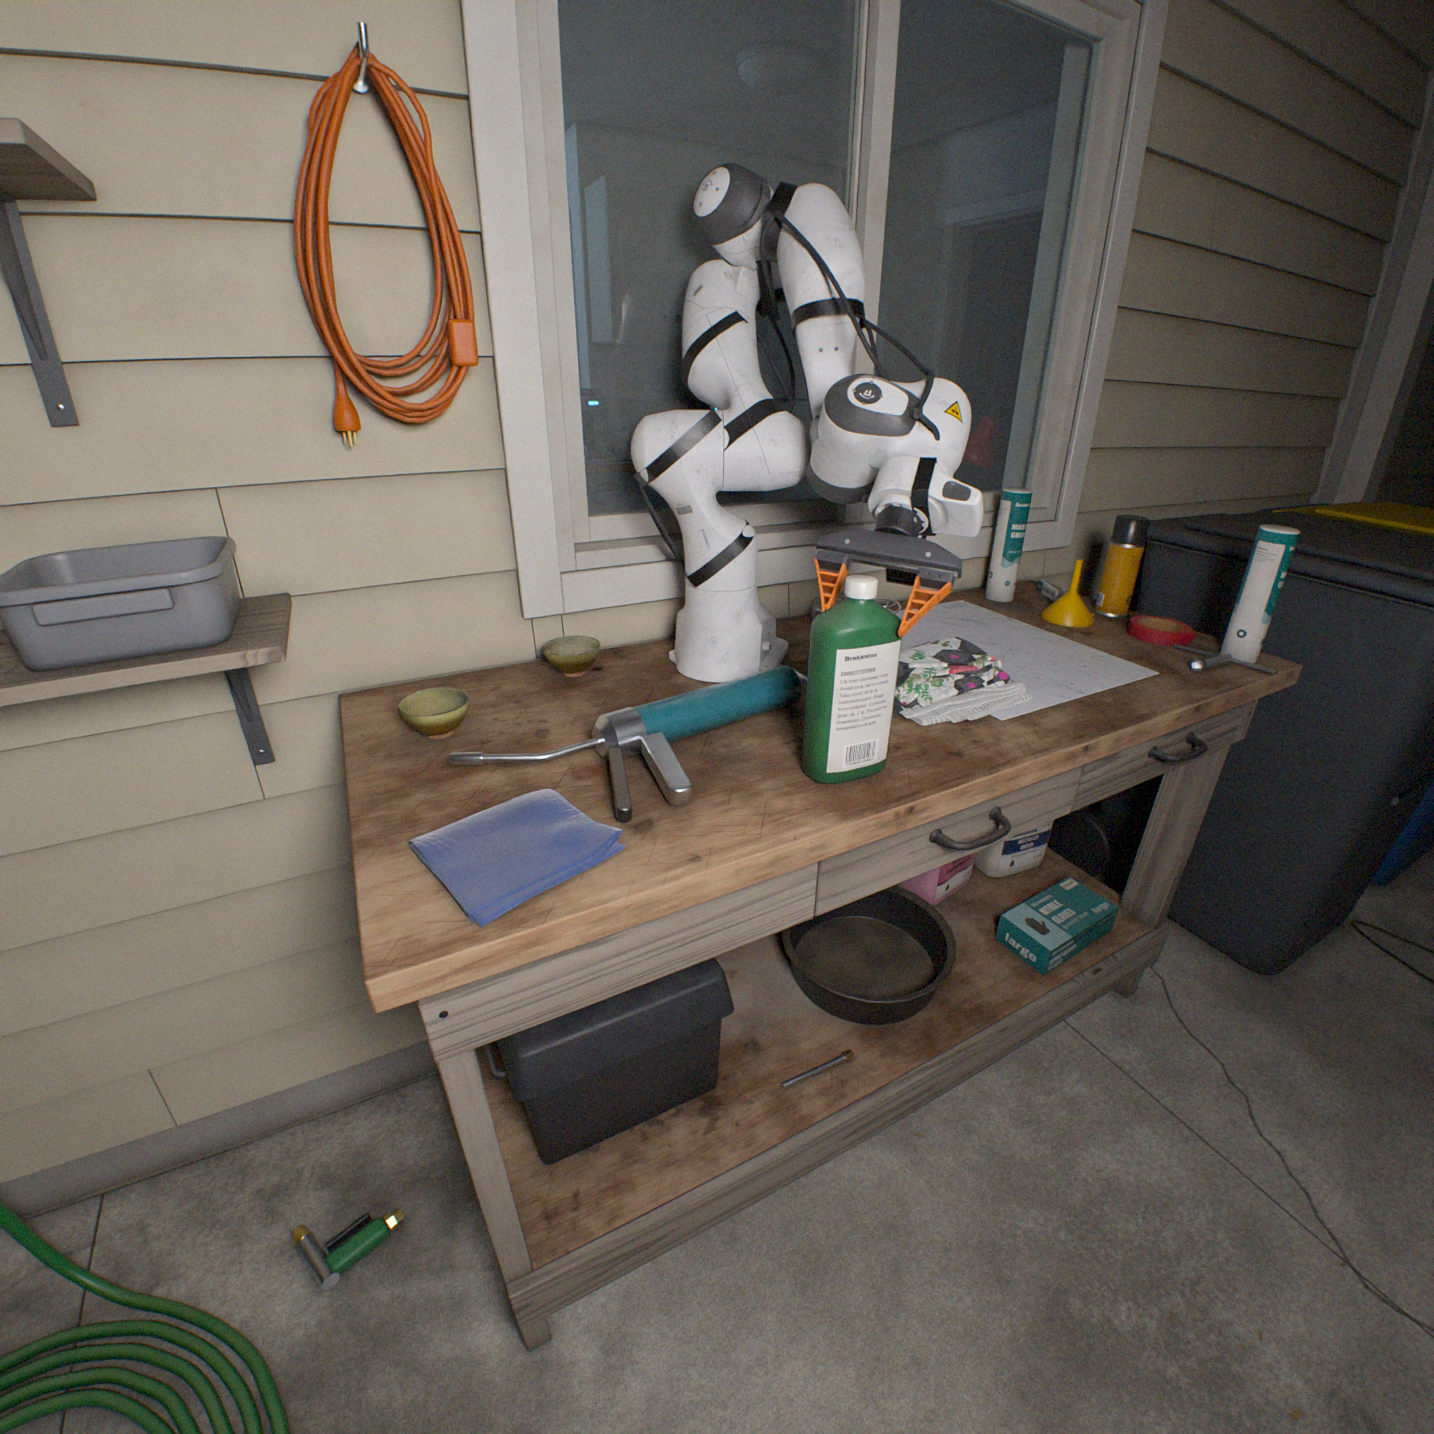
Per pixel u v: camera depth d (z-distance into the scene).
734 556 1.004
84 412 0.765
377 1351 0.959
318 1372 0.930
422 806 0.756
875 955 1.417
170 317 0.766
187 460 0.828
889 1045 1.225
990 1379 0.944
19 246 0.672
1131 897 1.526
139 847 0.975
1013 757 0.876
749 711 0.933
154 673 0.699
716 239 0.934
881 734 0.809
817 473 0.897
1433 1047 1.438
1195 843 1.700
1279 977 1.639
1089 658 1.193
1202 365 1.704
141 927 1.019
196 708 0.937
